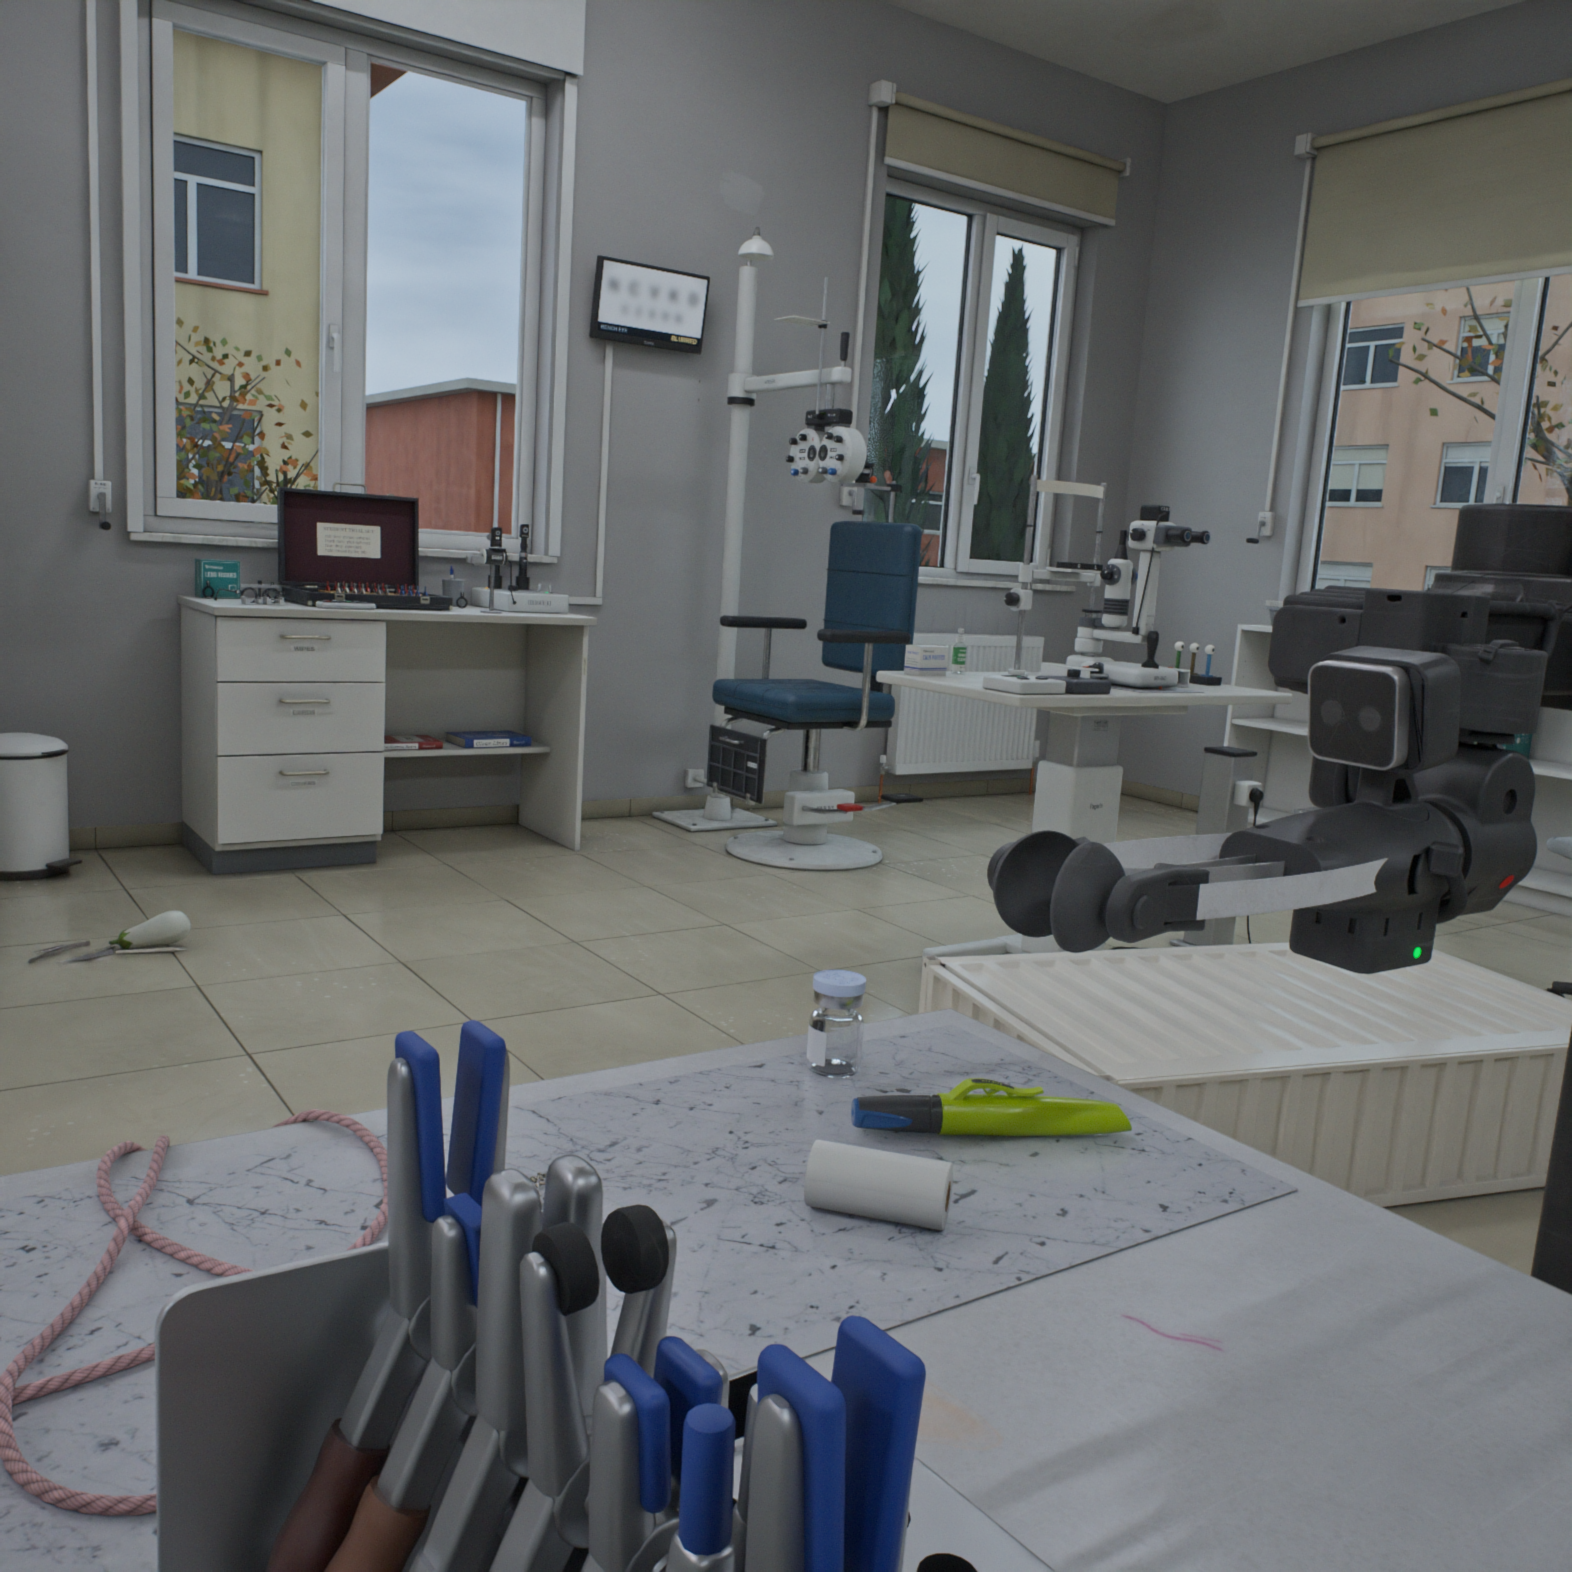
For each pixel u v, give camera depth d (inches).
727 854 185.35
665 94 190.49
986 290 232.40
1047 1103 25.70
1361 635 25.57
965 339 233.12
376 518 175.54
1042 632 248.89
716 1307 19.36
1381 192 209.69
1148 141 243.12
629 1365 6.70
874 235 213.91
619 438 195.38
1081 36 216.03
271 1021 112.63
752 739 176.45
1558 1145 34.09
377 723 162.65
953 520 238.00
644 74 188.28
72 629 160.33
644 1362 7.33
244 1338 8.72
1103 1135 26.17
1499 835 24.17
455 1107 8.91
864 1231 21.83
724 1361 18.09
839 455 174.33
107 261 156.00
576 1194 7.64
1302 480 227.61
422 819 188.10
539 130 185.44
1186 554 244.47
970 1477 16.18
